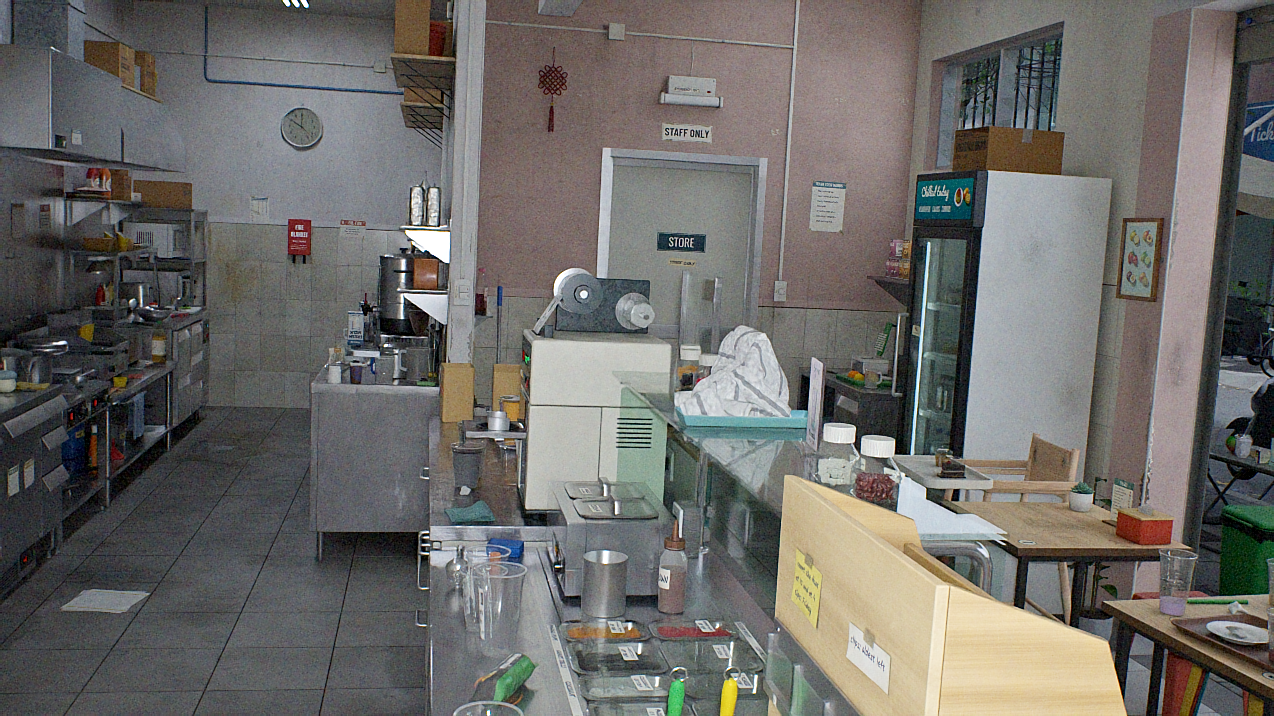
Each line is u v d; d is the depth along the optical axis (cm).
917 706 95.9
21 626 440.4
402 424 540.9
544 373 284.9
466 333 538.9
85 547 545.1
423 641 449.0
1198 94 448.3
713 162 680.6
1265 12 433.5
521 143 660.3
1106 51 500.2
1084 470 508.1
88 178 763.2
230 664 415.8
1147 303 466.9
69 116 502.9
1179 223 453.7
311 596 494.2
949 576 123.5
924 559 129.8
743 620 238.3
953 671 94.3
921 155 687.4
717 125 679.0
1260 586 494.2
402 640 448.9
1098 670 96.7
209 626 452.1
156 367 730.5
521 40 653.2
